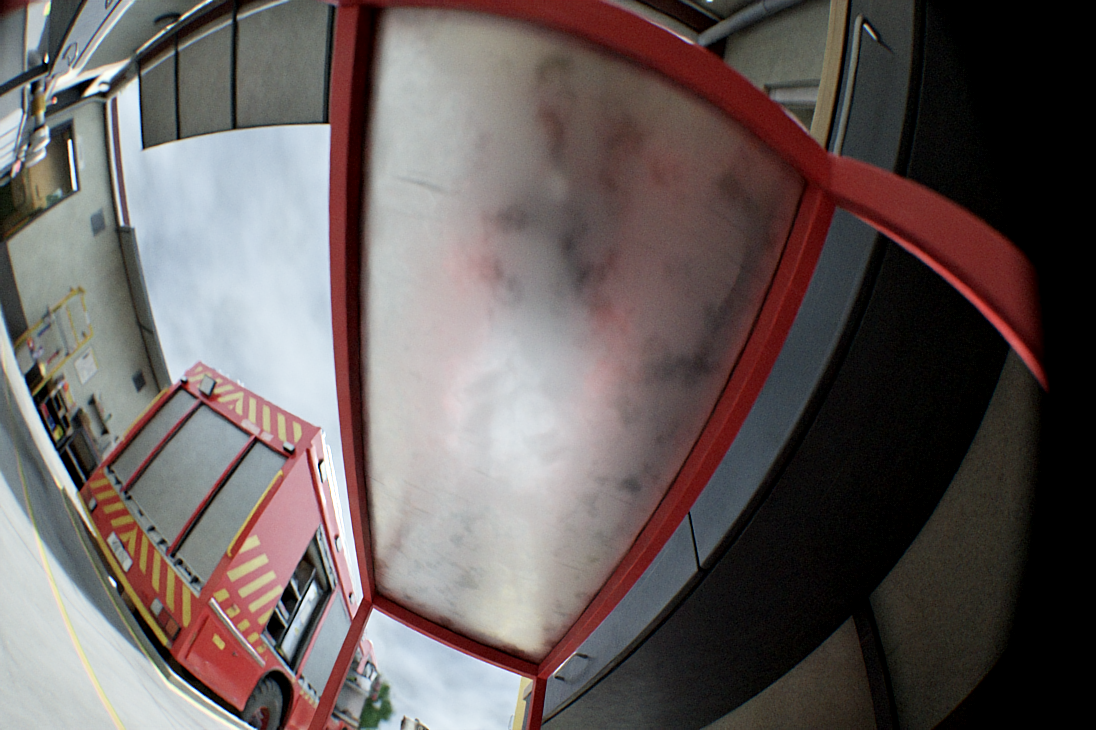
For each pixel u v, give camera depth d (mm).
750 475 327
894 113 86
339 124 246
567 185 250
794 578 343
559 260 282
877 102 105
